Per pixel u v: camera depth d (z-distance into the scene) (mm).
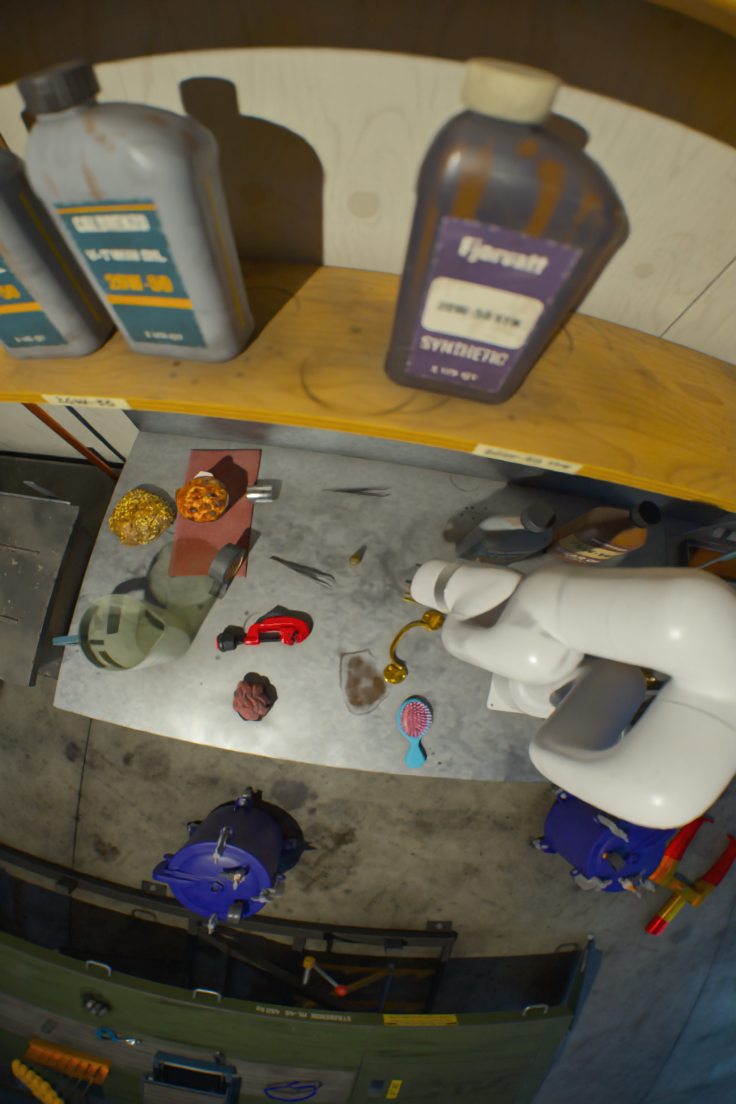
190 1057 631
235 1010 712
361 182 261
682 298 308
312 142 227
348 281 348
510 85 98
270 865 1037
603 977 1180
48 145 125
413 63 159
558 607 315
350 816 1378
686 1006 1101
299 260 353
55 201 158
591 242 157
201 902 927
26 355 297
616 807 240
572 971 1194
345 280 348
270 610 689
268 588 699
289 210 294
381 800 1402
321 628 687
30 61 132
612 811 252
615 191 138
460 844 1366
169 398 301
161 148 136
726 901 1288
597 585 289
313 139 224
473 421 311
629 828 1061
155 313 255
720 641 211
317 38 144
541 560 744
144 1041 637
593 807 1228
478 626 402
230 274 244
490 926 1263
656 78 132
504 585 423
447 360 272
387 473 770
